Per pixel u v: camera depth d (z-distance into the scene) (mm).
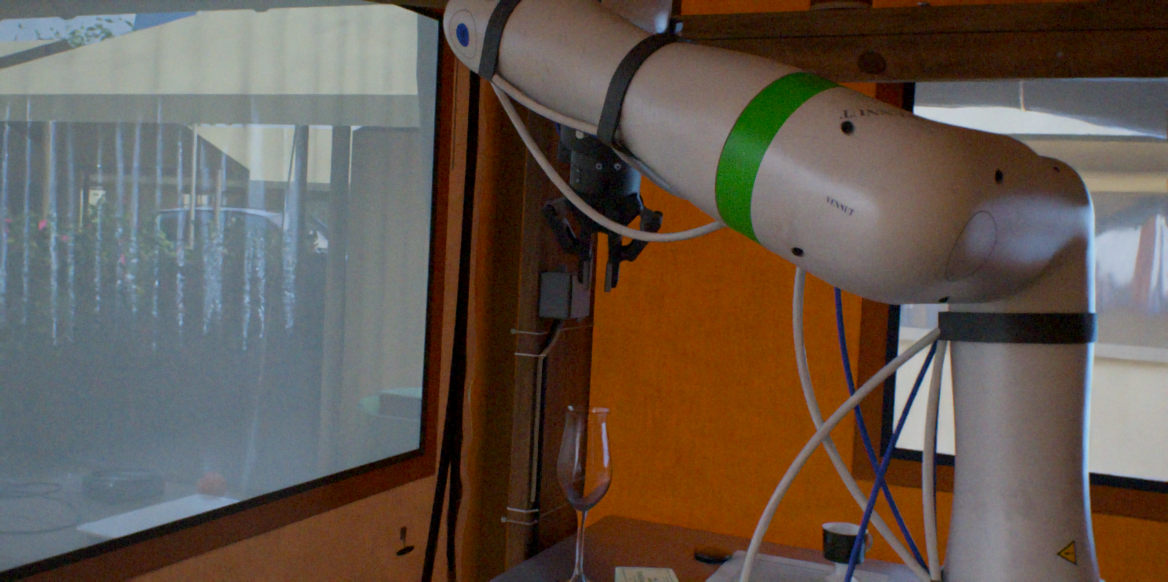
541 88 945
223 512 1478
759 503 1833
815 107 748
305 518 1641
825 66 1480
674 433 1896
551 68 926
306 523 1644
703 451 1870
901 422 871
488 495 2040
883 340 1747
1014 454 834
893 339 1738
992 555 837
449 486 2008
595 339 1947
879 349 1750
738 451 1848
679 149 811
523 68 950
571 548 1597
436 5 1736
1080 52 1354
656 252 1907
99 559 1298
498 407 2030
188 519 1421
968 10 1403
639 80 854
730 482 1850
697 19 1548
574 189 1201
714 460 1862
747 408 1837
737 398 1842
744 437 1846
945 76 1419
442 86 1904
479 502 2050
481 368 2046
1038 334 823
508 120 2012
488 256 2032
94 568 1292
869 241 698
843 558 1485
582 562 1534
